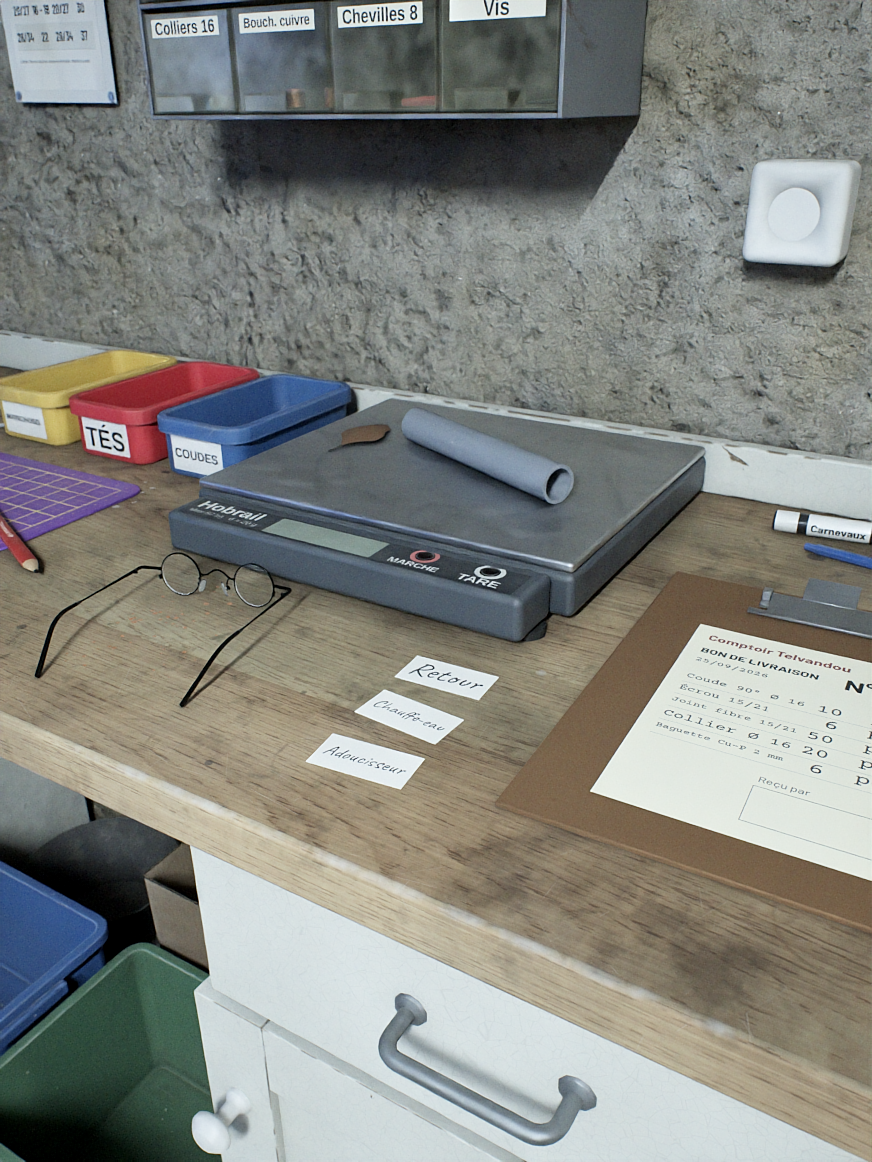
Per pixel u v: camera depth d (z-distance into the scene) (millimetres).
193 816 528
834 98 764
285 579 763
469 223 965
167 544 827
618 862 475
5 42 1198
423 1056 555
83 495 925
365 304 1070
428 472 839
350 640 675
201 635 684
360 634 683
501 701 604
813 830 489
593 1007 422
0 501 913
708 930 436
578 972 420
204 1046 689
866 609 708
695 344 896
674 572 767
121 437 1002
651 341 919
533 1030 496
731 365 887
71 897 1622
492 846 486
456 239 977
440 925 455
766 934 433
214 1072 696
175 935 1255
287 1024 619
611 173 880
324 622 699
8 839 1615
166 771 544
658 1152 482
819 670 625
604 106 777
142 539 837
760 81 786
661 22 812
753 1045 385
